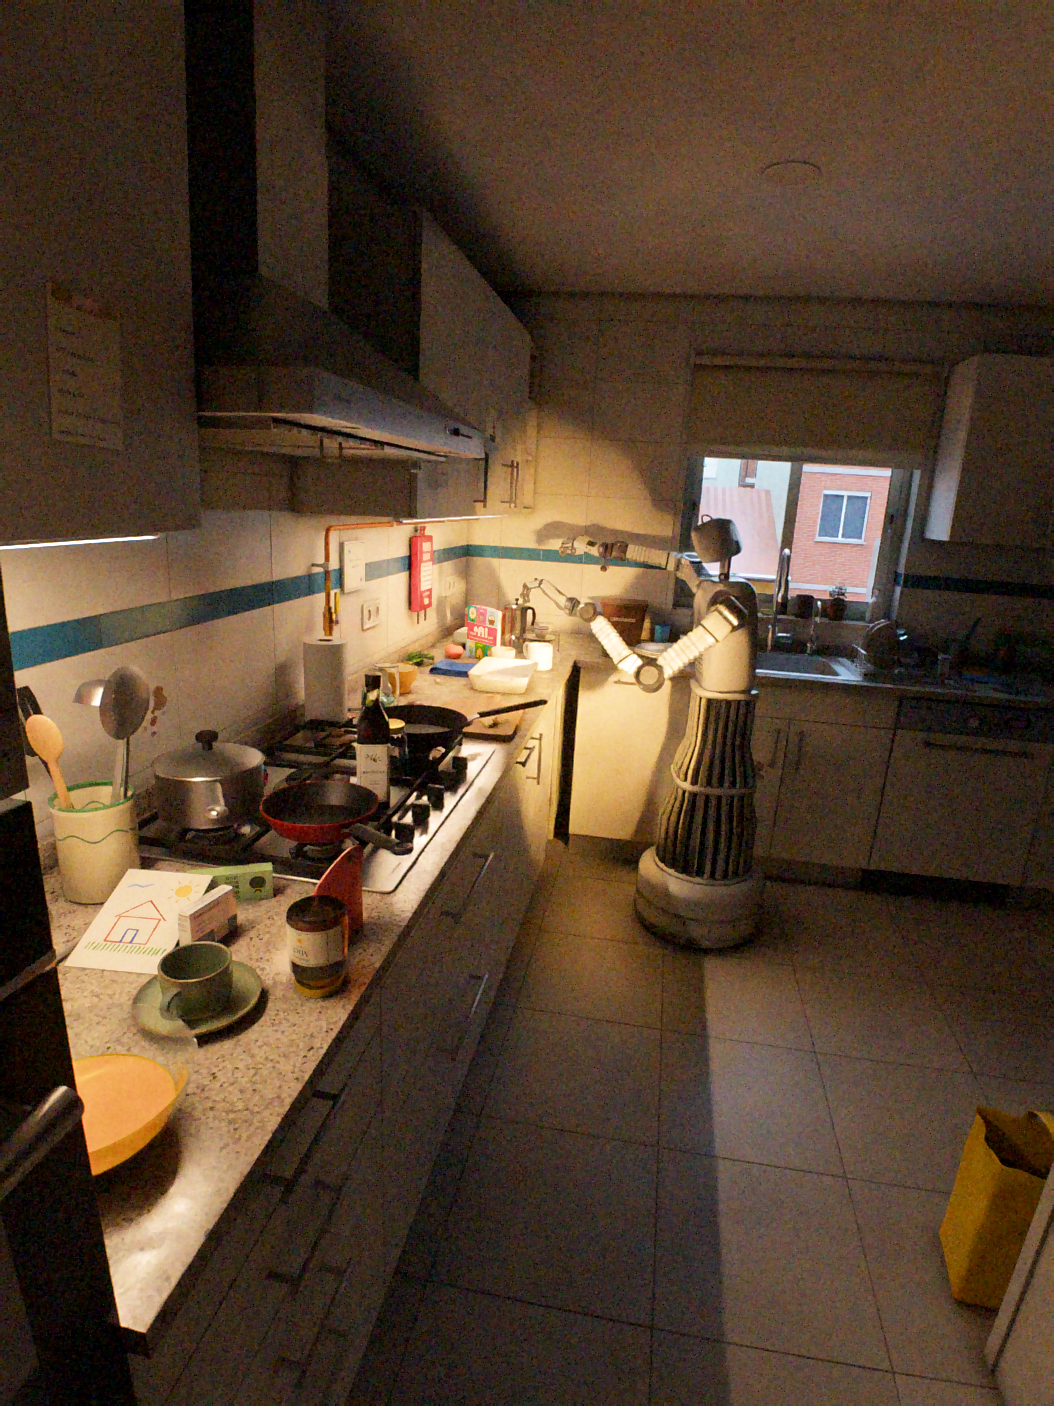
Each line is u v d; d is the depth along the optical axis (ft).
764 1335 4.591
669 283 9.967
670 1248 5.158
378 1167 4.003
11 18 2.053
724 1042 7.273
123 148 2.561
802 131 5.660
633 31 4.547
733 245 8.339
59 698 3.956
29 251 2.241
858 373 10.265
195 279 3.960
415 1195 4.859
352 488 6.140
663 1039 7.279
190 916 3.193
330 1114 2.900
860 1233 5.313
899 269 8.712
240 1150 2.327
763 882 8.969
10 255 2.177
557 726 10.149
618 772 10.435
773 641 11.092
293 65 4.075
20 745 1.352
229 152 3.838
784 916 9.632
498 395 8.392
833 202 6.956
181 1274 1.928
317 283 4.625
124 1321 1.797
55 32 2.209
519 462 9.863
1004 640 10.559
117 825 3.608
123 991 3.031
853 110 5.288
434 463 6.408
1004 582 10.646
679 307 10.492
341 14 4.500
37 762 3.846
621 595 11.684
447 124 5.900
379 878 4.029
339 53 4.937
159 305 2.854
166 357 2.932
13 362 2.239
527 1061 6.900
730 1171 5.812
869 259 8.455
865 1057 7.135
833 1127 6.285
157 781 4.137
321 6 4.281
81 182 2.401
